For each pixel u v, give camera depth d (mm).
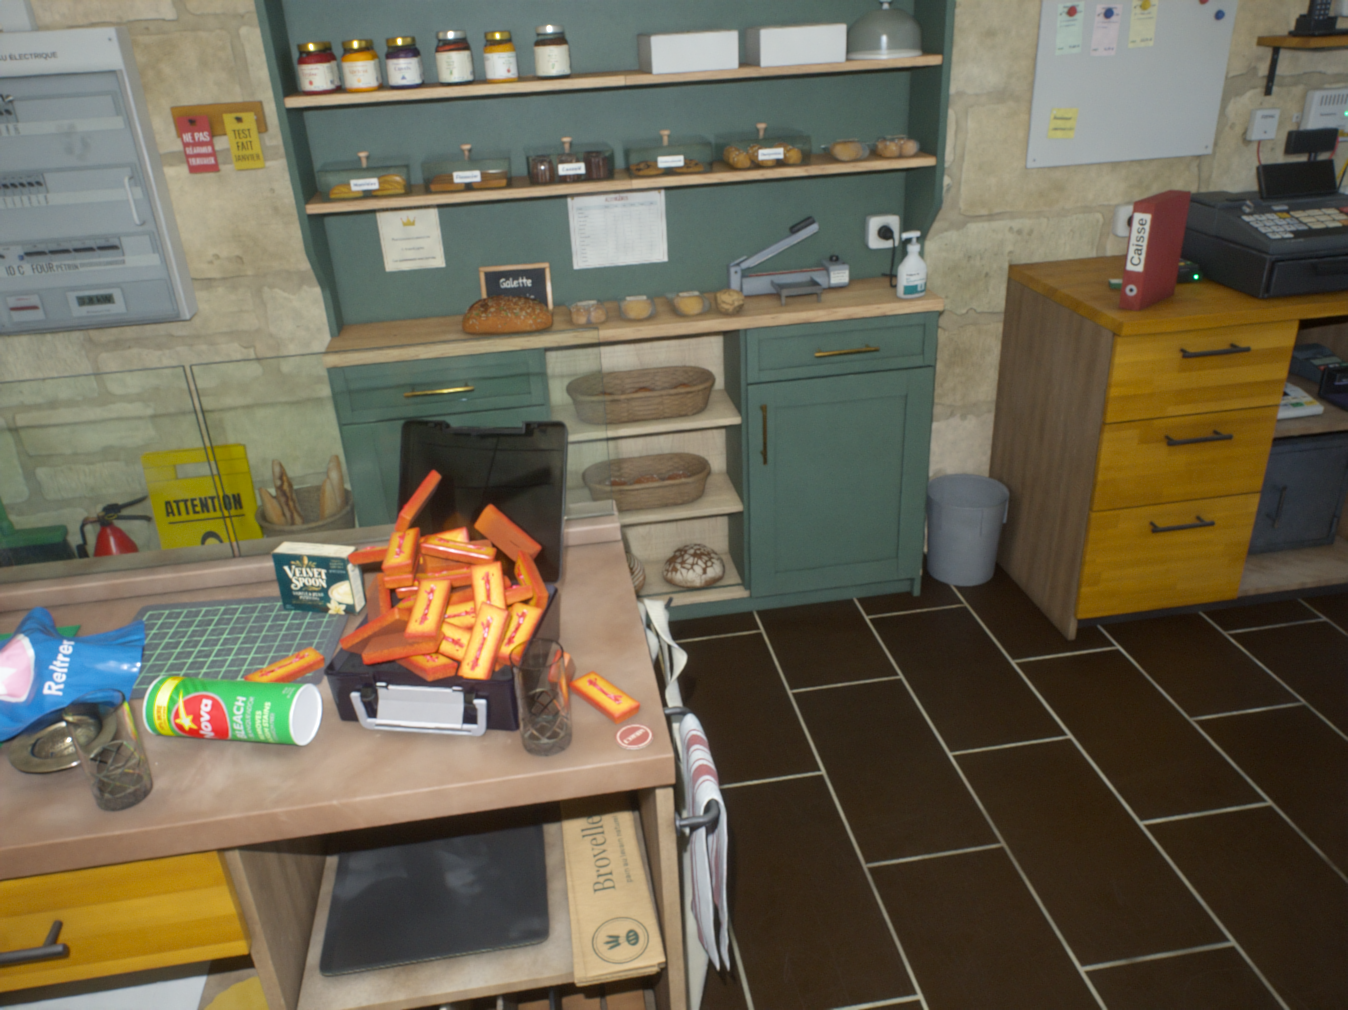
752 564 2894
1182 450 2575
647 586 3002
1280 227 2506
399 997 1281
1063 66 2685
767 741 2493
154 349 2670
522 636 1171
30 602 1446
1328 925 1937
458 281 2691
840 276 2744
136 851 1054
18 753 1119
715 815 1211
